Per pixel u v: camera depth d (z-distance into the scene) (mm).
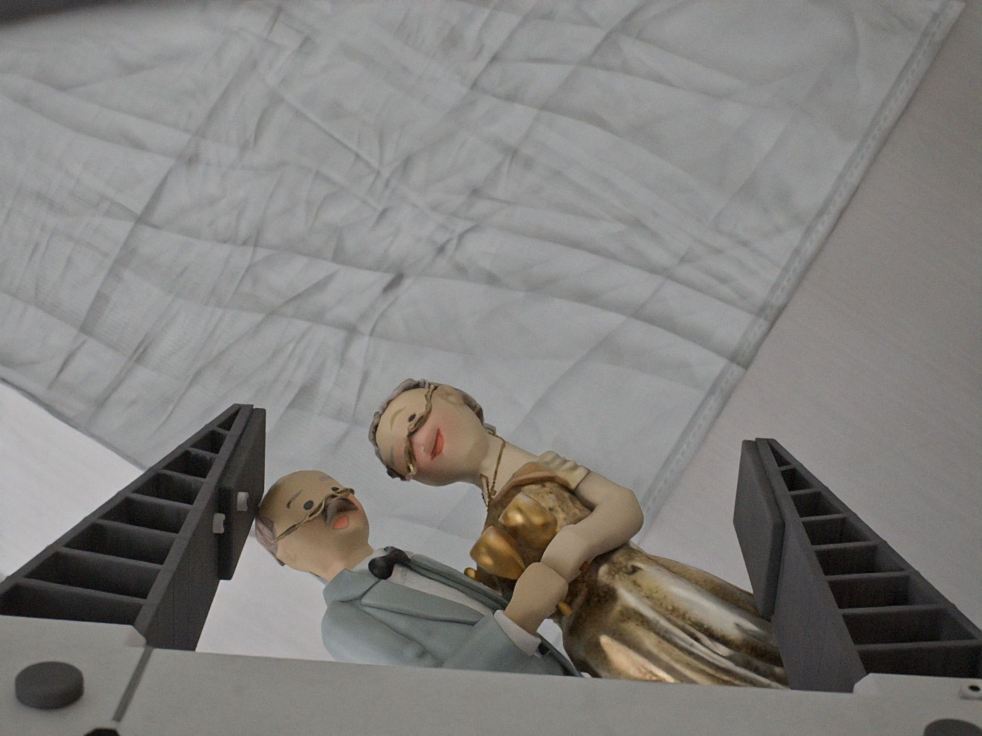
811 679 205
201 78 582
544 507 240
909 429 575
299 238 582
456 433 256
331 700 152
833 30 570
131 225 585
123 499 219
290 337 583
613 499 249
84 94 586
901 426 575
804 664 209
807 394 577
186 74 583
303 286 582
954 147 572
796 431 577
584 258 577
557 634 580
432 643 239
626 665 238
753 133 573
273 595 589
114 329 587
